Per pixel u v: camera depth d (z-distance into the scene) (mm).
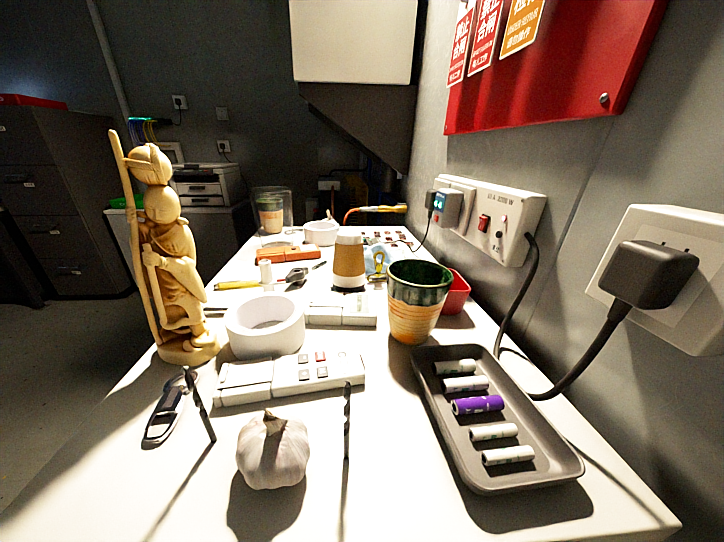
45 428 1073
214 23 1725
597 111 238
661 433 203
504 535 170
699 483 181
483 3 384
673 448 196
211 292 458
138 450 216
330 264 577
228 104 1947
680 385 192
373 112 793
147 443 221
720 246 147
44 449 997
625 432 230
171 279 269
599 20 233
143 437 219
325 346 336
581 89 253
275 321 383
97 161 1786
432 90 658
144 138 1843
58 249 1755
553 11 282
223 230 1888
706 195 176
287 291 465
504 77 367
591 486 196
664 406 201
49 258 1789
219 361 309
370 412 252
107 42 1722
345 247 423
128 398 261
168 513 178
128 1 1644
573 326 281
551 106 289
